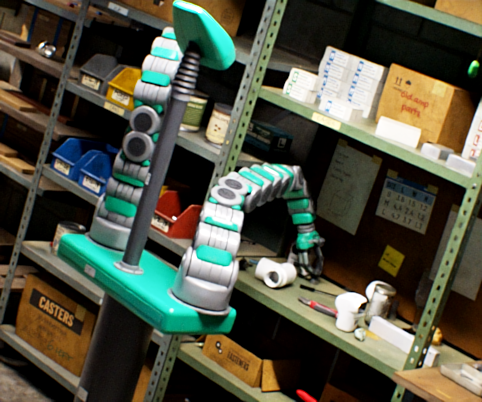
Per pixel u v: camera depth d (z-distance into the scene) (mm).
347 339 3610
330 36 4257
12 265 4655
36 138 5132
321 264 4116
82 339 4457
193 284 3296
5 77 5486
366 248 4097
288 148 4259
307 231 4045
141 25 4835
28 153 5161
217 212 3383
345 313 3659
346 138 4171
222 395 4230
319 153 4246
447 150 3518
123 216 3604
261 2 4476
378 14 4122
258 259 4203
